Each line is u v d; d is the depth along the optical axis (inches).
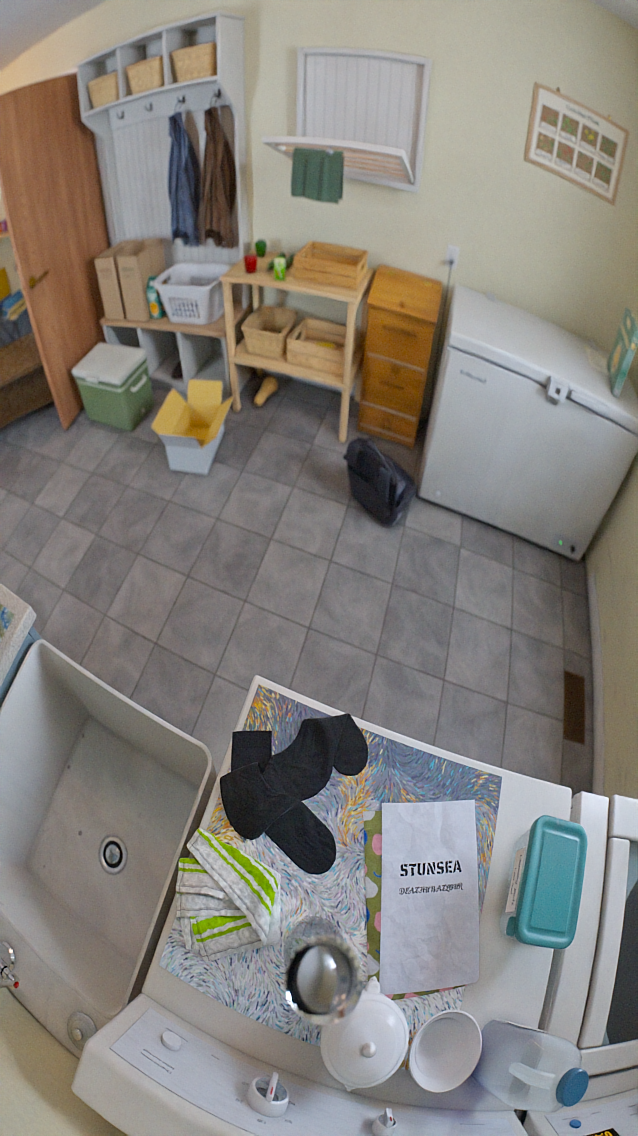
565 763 60.20
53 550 81.52
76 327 96.92
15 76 61.77
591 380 61.33
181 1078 12.81
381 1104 14.79
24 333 116.78
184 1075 13.12
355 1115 13.54
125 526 85.27
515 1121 12.18
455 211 70.51
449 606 76.90
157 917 22.45
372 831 24.62
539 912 18.15
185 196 80.68
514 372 64.12
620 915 19.14
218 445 98.74
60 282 85.31
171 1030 16.18
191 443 86.37
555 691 67.40
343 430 97.72
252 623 74.28
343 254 82.99
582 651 71.52
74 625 72.34
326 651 71.84
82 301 96.42
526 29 38.45
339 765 26.90
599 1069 12.93
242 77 62.33
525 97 48.34
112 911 31.21
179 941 20.40
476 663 70.76
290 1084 15.26
